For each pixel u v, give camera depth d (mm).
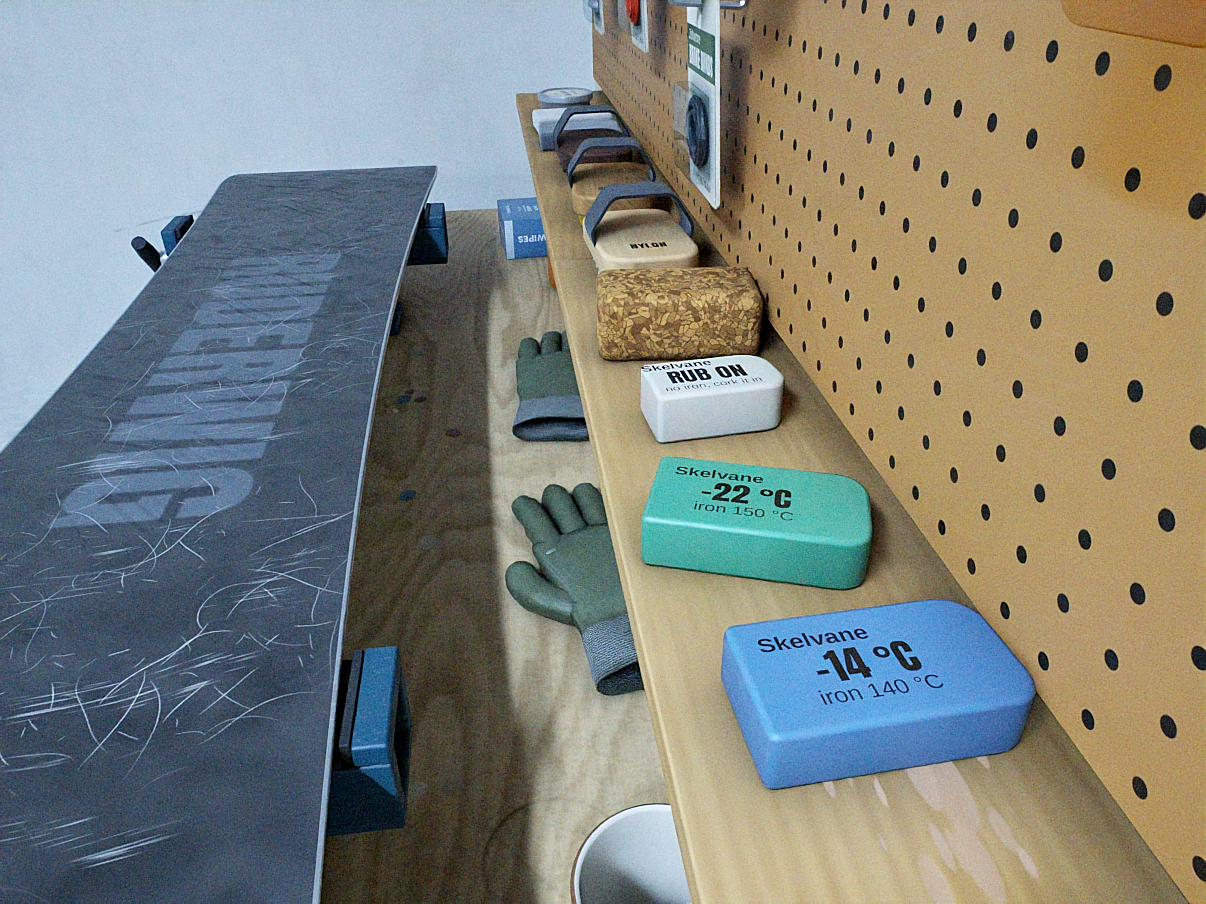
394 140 1620
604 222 716
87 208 1617
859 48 405
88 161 1576
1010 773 298
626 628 614
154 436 620
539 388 931
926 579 384
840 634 317
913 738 290
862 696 292
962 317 332
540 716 587
